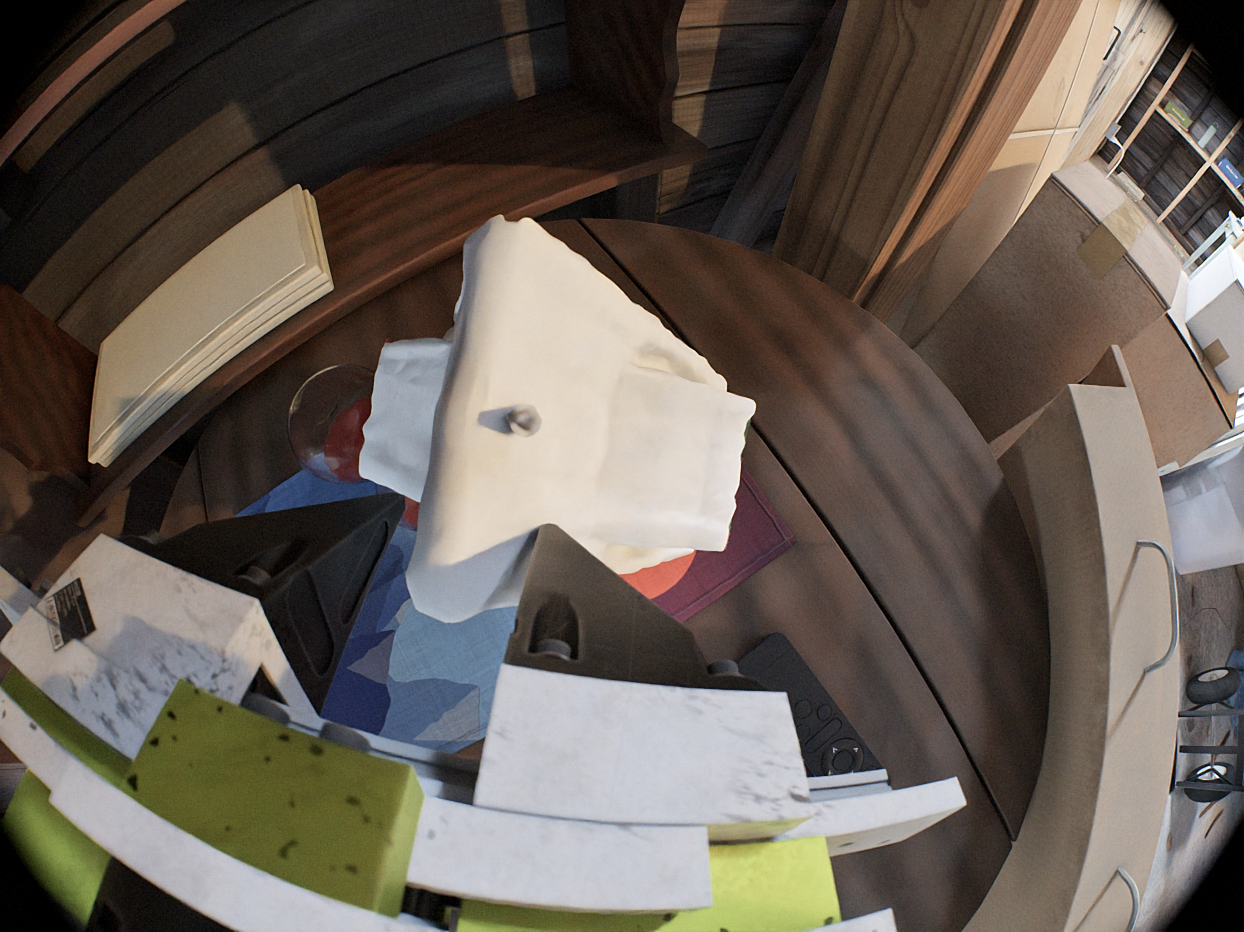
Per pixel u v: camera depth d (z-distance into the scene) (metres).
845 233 0.446
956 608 0.293
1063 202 0.349
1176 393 0.469
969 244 0.863
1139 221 0.333
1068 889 0.139
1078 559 0.254
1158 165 1.623
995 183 0.696
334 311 0.374
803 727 0.254
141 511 0.469
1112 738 0.170
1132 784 0.146
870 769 0.240
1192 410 0.443
